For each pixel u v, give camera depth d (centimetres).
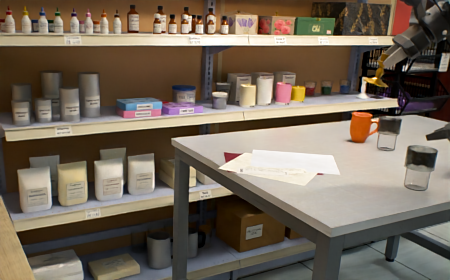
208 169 163.4
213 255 237.1
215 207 269.9
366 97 260.4
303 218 120.2
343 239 116.1
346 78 289.0
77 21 175.4
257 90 230.2
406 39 129.6
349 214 119.3
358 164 160.0
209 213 263.2
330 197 130.1
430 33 128.8
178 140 181.8
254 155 165.4
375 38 240.3
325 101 247.7
